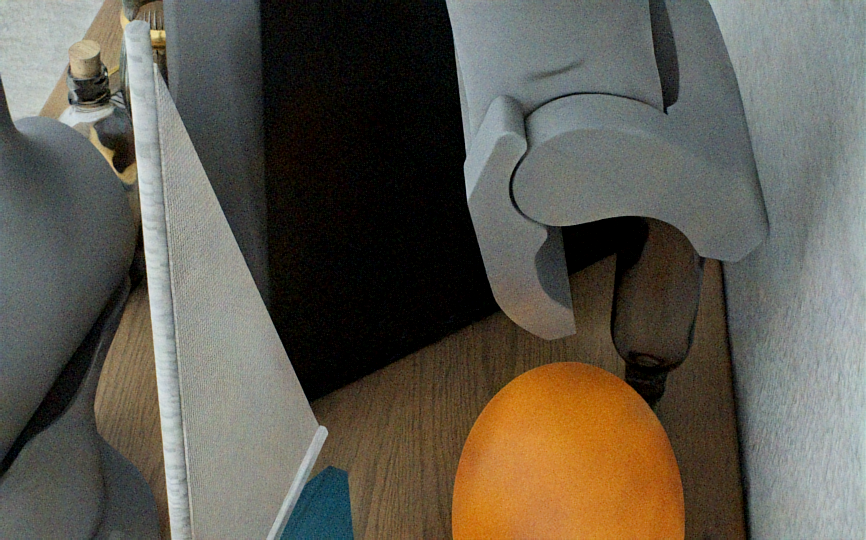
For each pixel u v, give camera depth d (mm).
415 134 568
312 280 569
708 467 588
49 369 453
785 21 578
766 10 630
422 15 541
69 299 458
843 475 417
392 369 621
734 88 477
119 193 491
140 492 539
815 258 482
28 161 448
